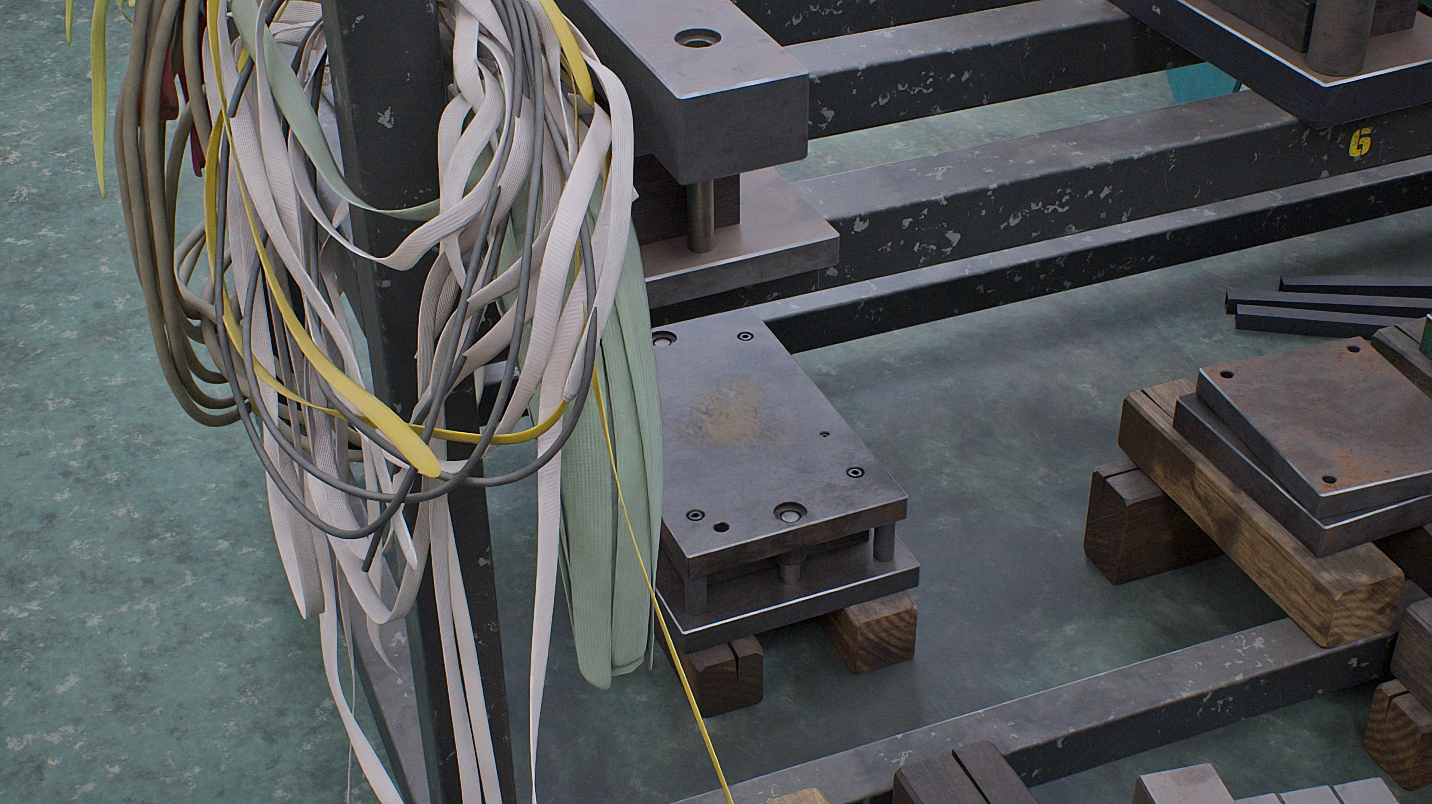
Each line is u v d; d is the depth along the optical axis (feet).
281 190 3.226
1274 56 3.930
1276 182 3.986
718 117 3.027
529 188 3.085
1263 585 5.140
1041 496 6.048
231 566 5.815
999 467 6.177
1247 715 4.968
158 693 5.359
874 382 6.588
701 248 3.363
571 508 3.106
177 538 5.930
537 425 2.914
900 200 3.654
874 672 5.392
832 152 8.000
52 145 8.147
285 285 3.945
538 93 2.972
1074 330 6.844
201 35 5.087
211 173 3.420
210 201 3.410
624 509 2.872
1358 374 5.323
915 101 4.261
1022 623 5.554
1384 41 3.976
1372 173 7.096
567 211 2.868
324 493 3.660
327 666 4.156
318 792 5.041
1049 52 4.327
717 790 4.584
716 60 3.085
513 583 5.732
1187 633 5.509
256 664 5.452
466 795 3.516
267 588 5.727
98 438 6.375
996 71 4.300
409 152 3.200
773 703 5.294
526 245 2.887
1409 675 4.949
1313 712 5.237
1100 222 3.862
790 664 5.423
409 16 3.070
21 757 5.161
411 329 3.387
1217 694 4.870
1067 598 5.642
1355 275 7.130
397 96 3.137
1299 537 5.006
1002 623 5.555
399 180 3.221
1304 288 6.963
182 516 6.021
